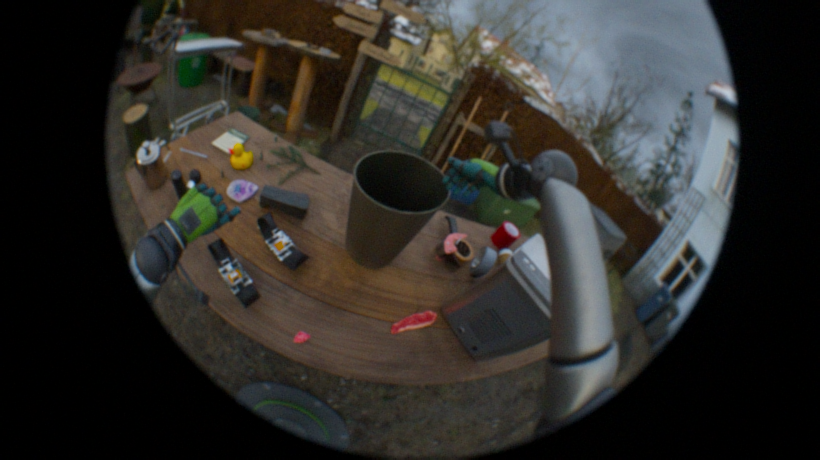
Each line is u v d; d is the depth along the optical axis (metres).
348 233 0.411
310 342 0.190
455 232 0.684
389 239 0.356
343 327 0.261
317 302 0.286
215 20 1.636
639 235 2.046
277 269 0.296
